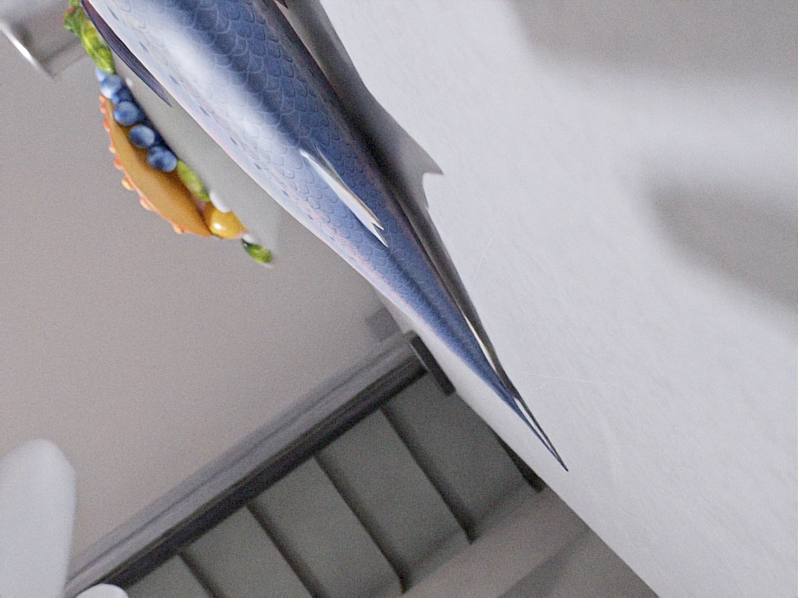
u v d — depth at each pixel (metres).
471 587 0.726
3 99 0.866
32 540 0.064
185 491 0.866
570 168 0.066
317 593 0.994
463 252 0.145
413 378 0.566
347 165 0.143
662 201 0.054
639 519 0.156
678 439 0.090
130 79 0.423
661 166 0.051
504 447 1.016
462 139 0.093
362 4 0.097
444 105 0.091
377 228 0.152
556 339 0.117
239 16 0.122
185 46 0.122
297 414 0.877
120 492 0.897
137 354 0.893
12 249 0.873
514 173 0.082
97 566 0.865
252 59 0.124
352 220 0.148
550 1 0.051
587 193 0.066
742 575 0.103
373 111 0.138
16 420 0.880
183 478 0.904
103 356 0.889
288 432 0.877
